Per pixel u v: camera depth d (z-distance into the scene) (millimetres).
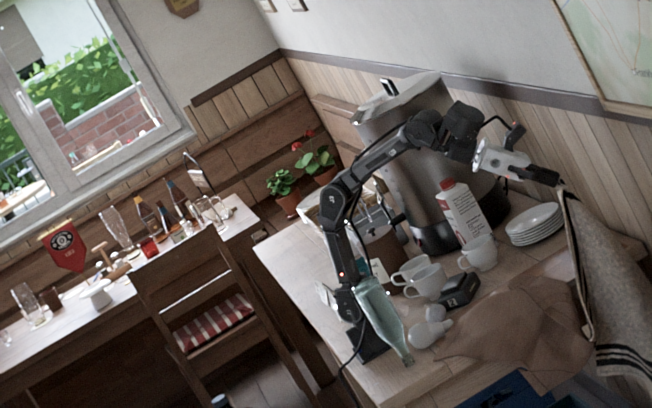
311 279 4037
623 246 2958
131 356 6378
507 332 2894
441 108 3506
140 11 6610
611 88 2558
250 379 6235
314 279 3868
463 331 2971
